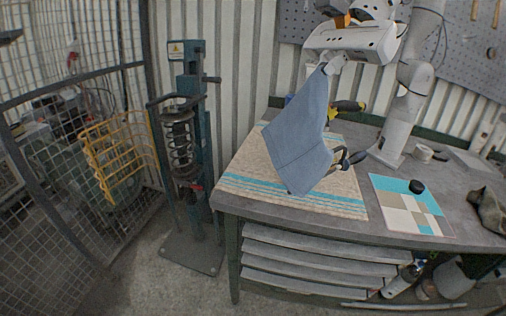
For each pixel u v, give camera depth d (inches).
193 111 31.89
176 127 30.68
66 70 48.54
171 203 43.81
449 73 22.93
